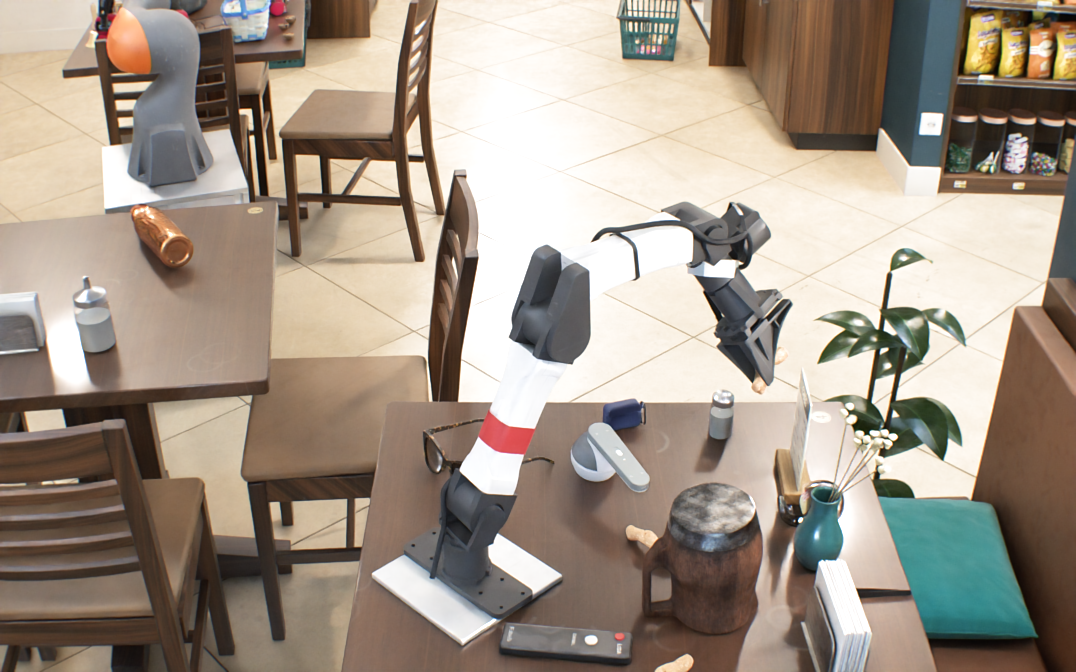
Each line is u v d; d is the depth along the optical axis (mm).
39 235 2679
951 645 1993
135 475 1831
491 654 1589
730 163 4992
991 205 4681
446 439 2011
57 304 2400
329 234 4403
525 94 5696
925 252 4310
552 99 5638
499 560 1738
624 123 5374
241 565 2803
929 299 4006
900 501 2192
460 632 1610
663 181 4823
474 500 1621
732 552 1541
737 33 6016
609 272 1589
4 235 2682
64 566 1939
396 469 1939
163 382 2152
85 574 1947
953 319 2430
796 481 1871
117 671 2497
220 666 2567
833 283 4097
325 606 2743
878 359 2519
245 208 2791
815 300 3994
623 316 3896
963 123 5067
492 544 1768
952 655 1972
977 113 5044
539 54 6233
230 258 2573
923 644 1592
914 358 2446
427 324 3848
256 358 2225
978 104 5024
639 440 2011
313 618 2707
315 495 2465
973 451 3258
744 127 5354
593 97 5667
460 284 2268
